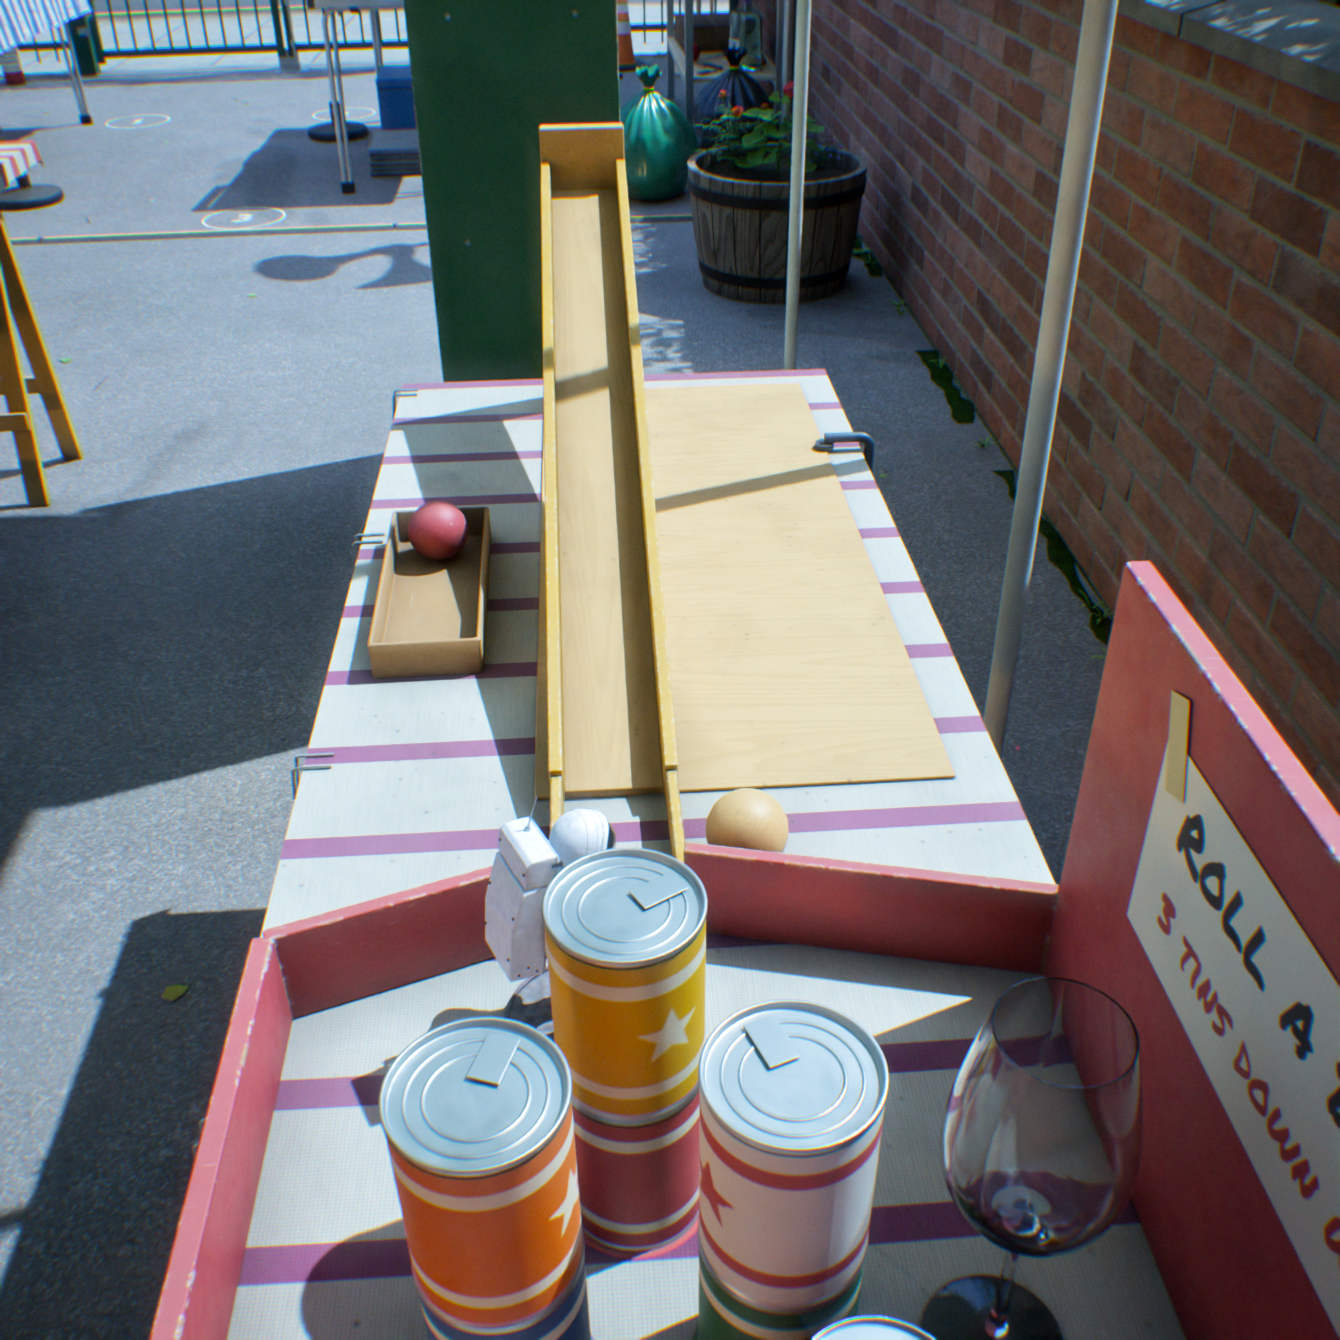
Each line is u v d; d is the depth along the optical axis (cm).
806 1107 51.3
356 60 810.1
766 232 404.8
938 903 83.3
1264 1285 56.4
